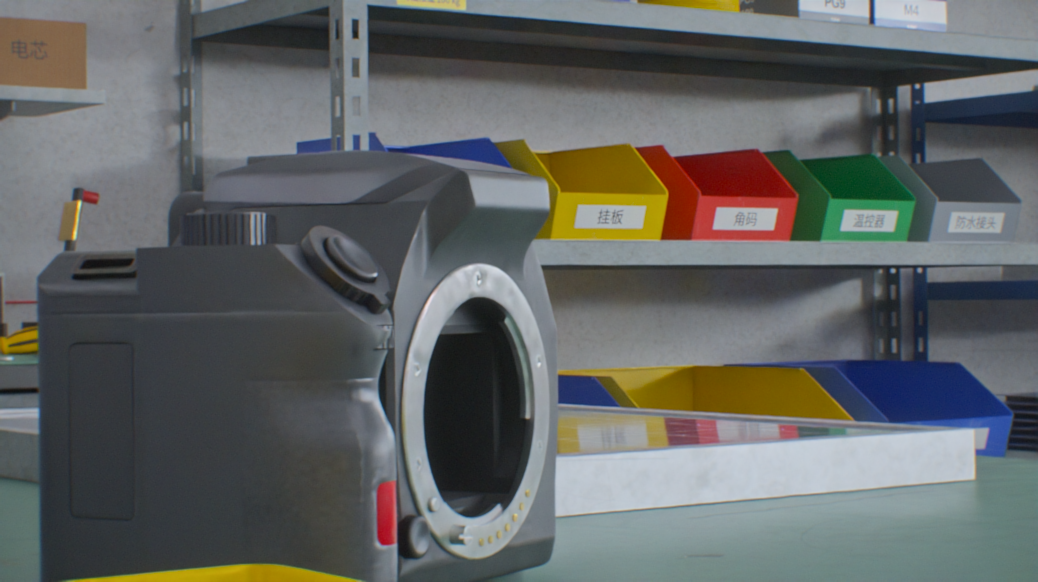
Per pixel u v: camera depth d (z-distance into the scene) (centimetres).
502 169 44.9
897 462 67.1
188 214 42.1
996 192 358.8
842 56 355.6
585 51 355.2
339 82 273.4
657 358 367.0
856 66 387.9
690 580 45.8
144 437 39.9
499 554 45.2
